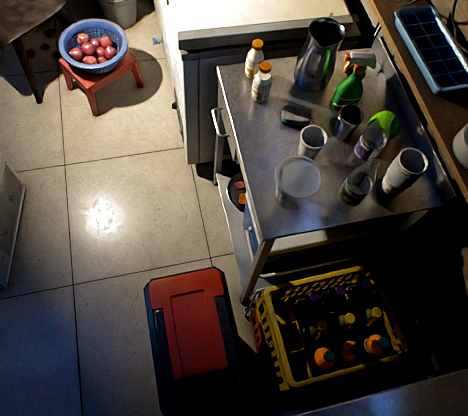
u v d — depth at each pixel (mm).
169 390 1284
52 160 2112
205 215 2058
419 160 1147
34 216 1981
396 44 1118
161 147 2199
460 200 1226
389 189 1206
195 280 1411
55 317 1799
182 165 2164
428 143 1296
